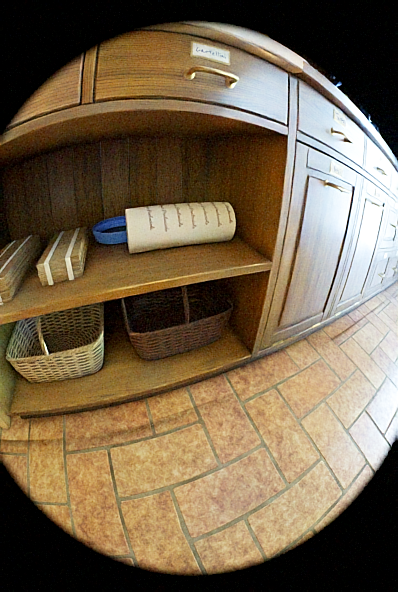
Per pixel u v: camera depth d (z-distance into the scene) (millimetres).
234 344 731
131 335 578
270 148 439
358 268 787
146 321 800
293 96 325
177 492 438
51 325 689
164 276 448
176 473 482
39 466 407
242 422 612
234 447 546
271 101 322
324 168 450
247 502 410
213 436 576
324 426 563
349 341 886
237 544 315
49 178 573
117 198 720
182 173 767
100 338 554
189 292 870
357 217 610
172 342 635
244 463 504
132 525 349
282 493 416
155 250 555
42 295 377
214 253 552
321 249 598
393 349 803
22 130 194
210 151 728
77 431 539
